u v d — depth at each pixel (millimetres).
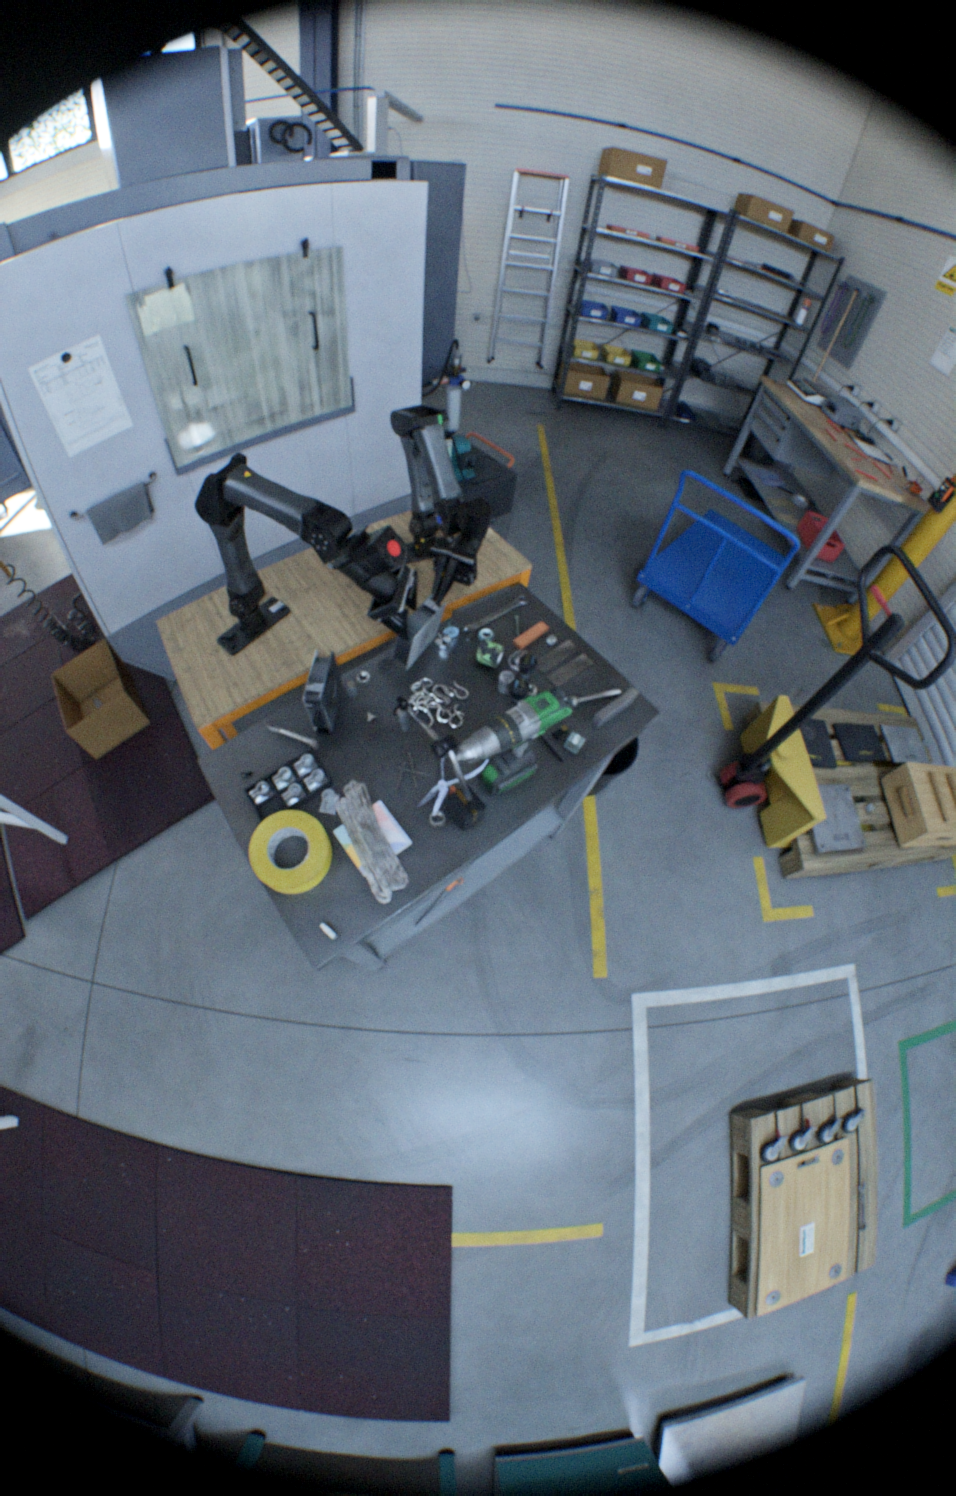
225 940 1525
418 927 1421
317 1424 650
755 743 1964
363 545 747
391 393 1556
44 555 2422
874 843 1761
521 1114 1341
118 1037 1293
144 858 1625
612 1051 1460
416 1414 713
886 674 2504
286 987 1476
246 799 905
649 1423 688
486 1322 950
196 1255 944
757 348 3005
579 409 3748
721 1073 1424
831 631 2588
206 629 1099
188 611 1124
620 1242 1115
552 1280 1042
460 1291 1009
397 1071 1382
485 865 1534
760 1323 896
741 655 2403
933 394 1839
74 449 986
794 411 2399
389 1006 1486
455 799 887
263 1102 1276
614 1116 1347
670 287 2662
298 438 1476
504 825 929
